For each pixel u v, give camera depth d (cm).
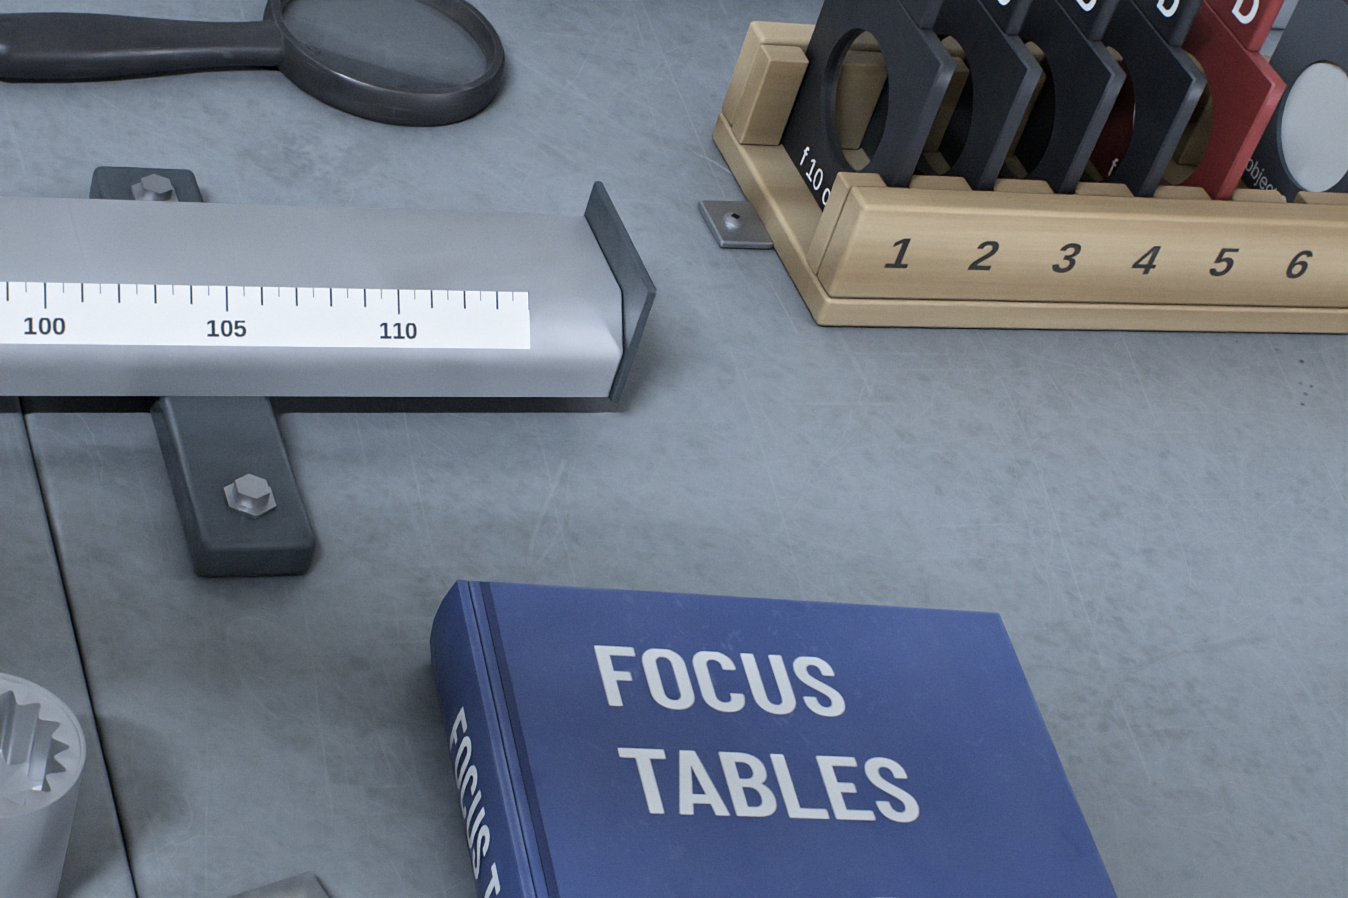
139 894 63.1
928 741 70.1
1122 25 92.1
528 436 80.0
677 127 95.8
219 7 93.4
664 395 83.4
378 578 73.5
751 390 84.9
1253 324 95.5
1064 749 76.0
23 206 74.4
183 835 64.7
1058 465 86.5
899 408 86.4
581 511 78.1
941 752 69.9
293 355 75.1
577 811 64.7
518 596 70.0
